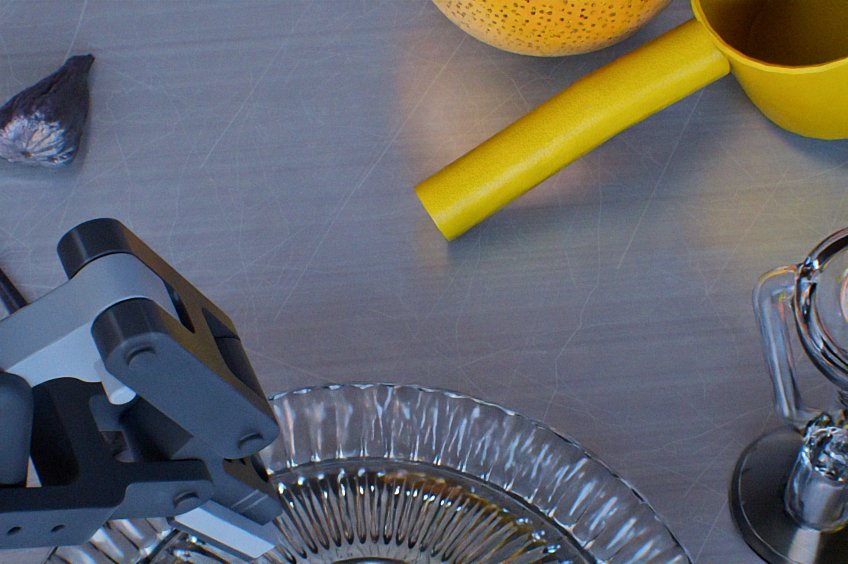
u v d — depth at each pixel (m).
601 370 0.738
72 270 0.413
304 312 0.745
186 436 0.453
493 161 0.741
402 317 0.745
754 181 0.773
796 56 0.788
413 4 0.804
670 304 0.750
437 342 0.741
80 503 0.435
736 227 0.765
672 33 0.745
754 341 0.744
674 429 0.729
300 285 0.750
